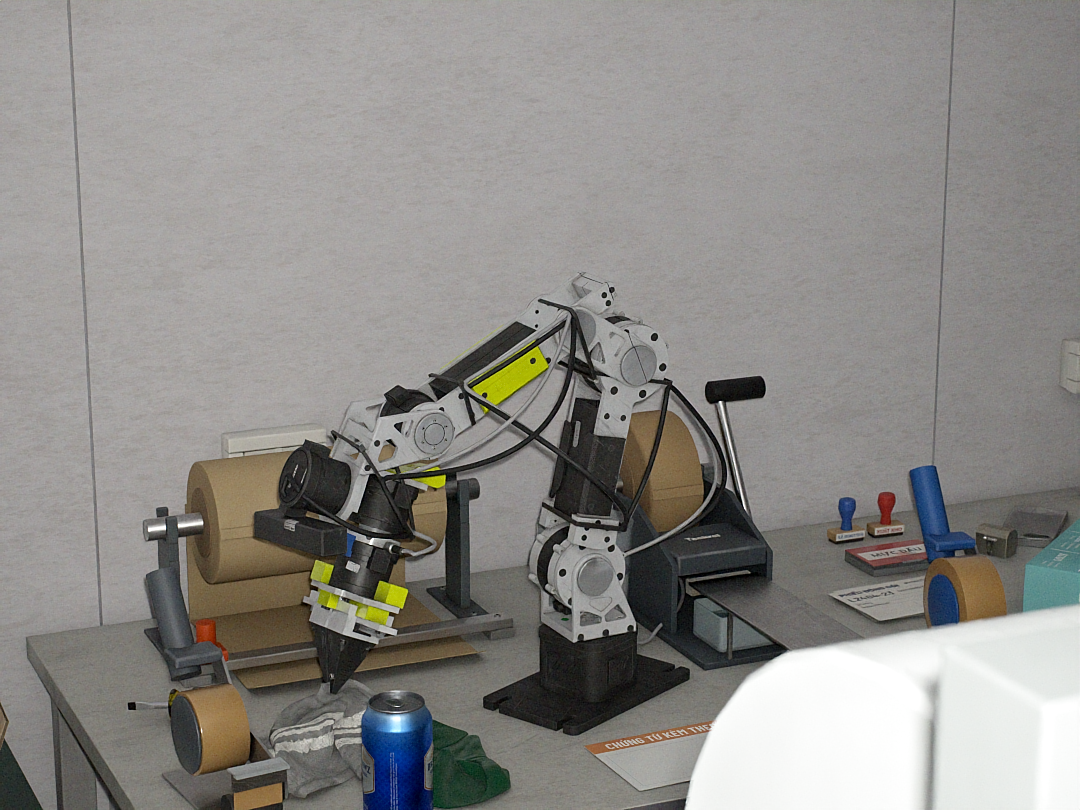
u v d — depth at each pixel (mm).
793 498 3031
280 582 2709
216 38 2566
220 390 2666
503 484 2848
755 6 2835
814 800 700
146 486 2657
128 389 2621
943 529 2580
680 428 2740
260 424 2697
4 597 2619
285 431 2676
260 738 2319
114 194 2561
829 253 2964
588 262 2824
